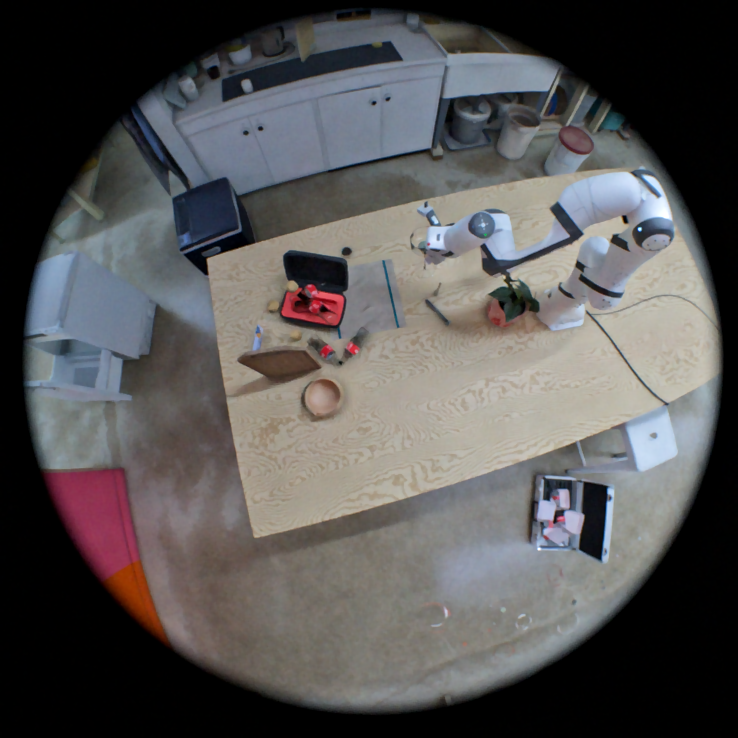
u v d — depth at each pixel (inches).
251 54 70.31
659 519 72.87
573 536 70.24
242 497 77.89
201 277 92.68
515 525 74.74
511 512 75.52
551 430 45.47
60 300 56.96
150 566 73.68
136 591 67.55
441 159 100.88
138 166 105.47
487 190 55.53
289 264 48.56
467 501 76.50
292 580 72.98
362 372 48.21
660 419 55.85
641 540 71.93
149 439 81.71
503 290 43.90
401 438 45.81
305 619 70.65
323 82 67.68
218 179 81.17
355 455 45.41
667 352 47.70
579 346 48.33
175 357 86.99
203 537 75.61
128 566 68.99
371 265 52.35
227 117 68.98
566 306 43.51
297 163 90.07
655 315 49.28
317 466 45.17
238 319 50.74
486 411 46.40
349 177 99.78
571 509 73.49
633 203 23.17
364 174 99.93
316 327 50.08
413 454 45.25
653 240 23.71
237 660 67.74
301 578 73.08
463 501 76.53
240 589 72.50
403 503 76.82
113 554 65.67
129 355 78.61
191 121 66.44
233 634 69.62
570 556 72.28
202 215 77.79
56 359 71.87
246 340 49.86
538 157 100.87
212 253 82.72
